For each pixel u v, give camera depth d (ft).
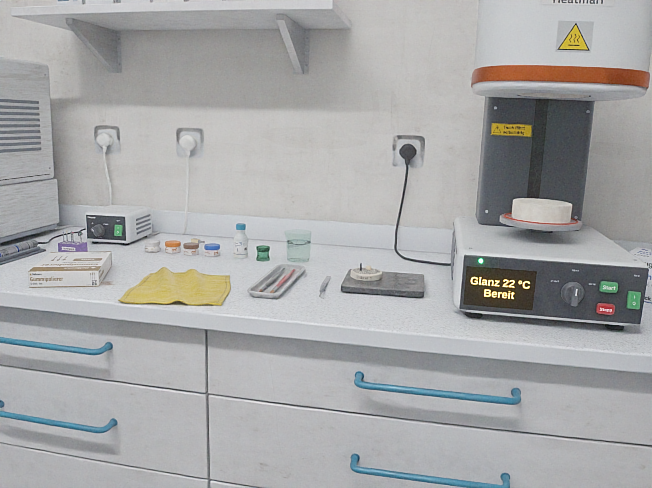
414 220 4.665
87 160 5.126
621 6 2.659
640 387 2.734
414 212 4.653
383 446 3.059
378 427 3.043
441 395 2.803
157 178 5.027
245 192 4.896
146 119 4.939
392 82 4.484
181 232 5.024
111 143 5.028
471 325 2.939
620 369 2.647
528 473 2.932
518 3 2.764
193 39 4.721
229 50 4.681
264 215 4.904
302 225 4.798
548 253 2.955
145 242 4.302
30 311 3.330
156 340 3.200
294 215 4.853
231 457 3.257
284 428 3.153
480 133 4.432
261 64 4.654
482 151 3.805
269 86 4.677
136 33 4.804
